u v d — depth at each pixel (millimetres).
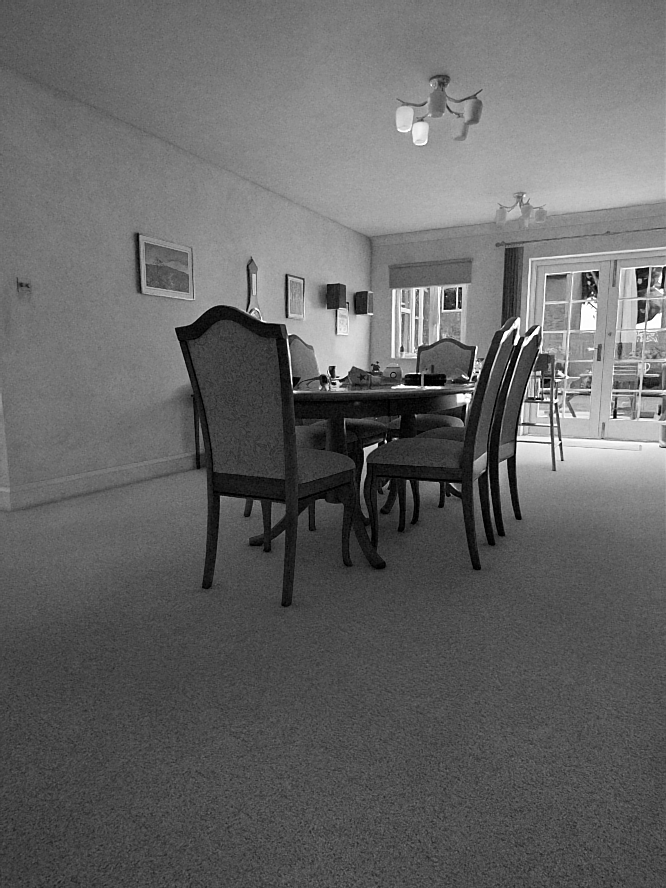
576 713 1403
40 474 3500
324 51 2990
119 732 1331
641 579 2279
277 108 3654
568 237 6228
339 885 940
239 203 4998
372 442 3487
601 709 1420
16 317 3294
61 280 3531
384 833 1044
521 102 3572
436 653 1695
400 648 1725
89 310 3725
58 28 2785
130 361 4055
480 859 989
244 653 1696
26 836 1038
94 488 3839
